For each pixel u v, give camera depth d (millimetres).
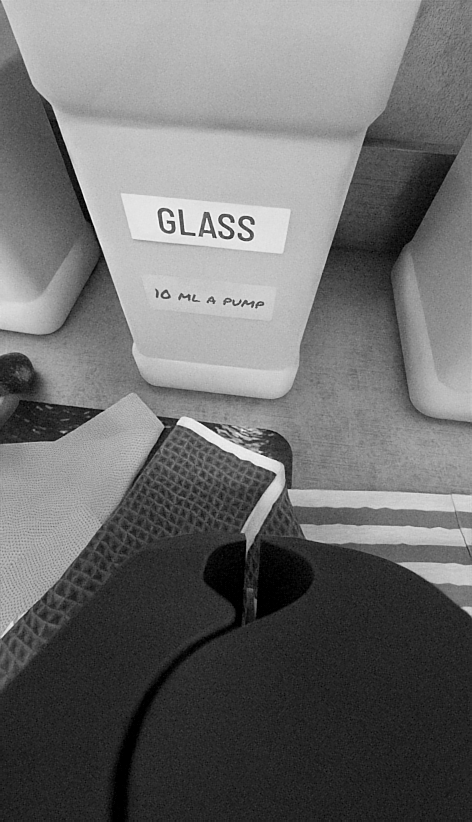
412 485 255
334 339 322
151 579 61
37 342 311
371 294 352
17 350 306
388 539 233
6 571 213
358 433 275
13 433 264
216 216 154
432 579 214
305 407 285
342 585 64
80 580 185
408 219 351
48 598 180
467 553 226
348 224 363
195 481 240
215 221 156
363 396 292
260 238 161
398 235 367
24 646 167
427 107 288
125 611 50
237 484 245
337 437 272
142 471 252
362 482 255
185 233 163
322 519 239
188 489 236
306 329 327
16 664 164
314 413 282
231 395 289
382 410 285
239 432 269
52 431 266
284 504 207
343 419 280
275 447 264
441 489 254
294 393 291
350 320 334
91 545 198
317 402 288
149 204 153
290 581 88
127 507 216
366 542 232
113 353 307
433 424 280
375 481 256
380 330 329
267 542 101
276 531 192
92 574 188
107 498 227
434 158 302
